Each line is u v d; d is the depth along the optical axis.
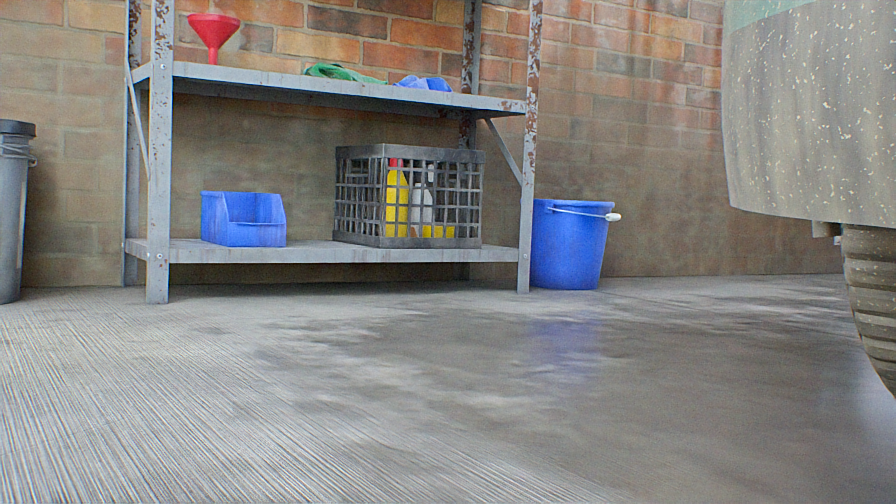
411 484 0.768
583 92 2.799
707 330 1.789
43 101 1.985
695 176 3.094
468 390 1.145
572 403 1.097
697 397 1.162
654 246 3.019
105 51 2.045
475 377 1.228
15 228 1.743
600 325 1.795
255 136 2.249
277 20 2.254
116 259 2.096
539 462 0.847
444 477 0.790
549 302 2.153
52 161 2.005
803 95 0.570
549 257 2.460
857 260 0.872
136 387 1.083
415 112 2.483
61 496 0.702
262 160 2.264
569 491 0.767
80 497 0.702
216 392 1.075
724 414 1.074
